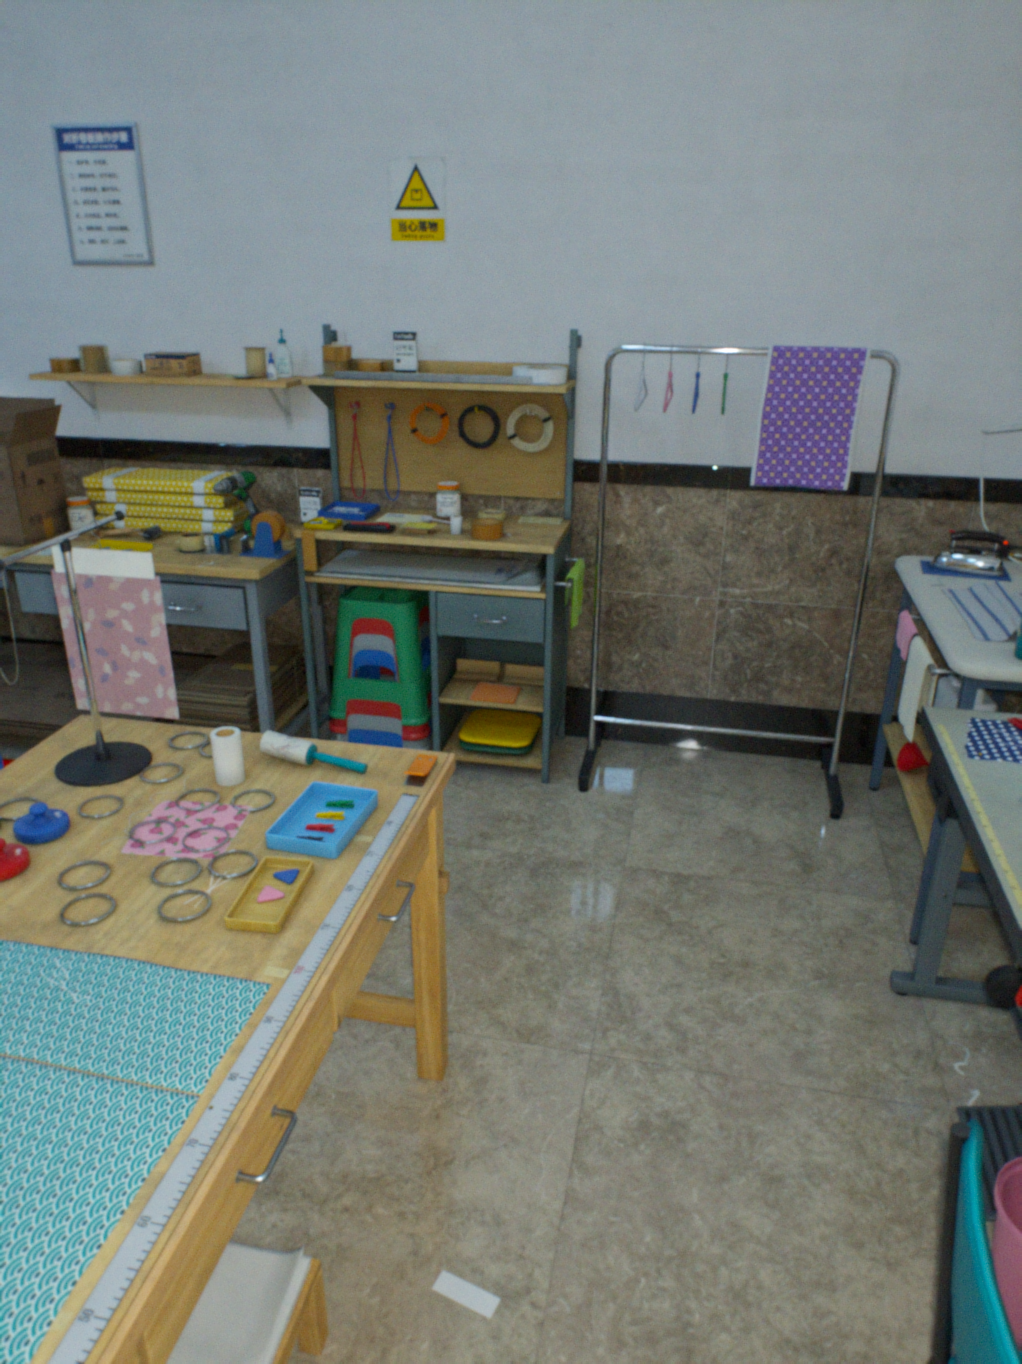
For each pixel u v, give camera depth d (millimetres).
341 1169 2001
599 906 2831
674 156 3028
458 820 3264
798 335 3151
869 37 2811
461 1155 2035
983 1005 2461
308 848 1625
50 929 1445
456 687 3541
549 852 3090
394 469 3555
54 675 3848
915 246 2988
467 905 2830
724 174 3019
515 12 2968
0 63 3337
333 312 3430
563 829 3216
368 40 3079
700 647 3606
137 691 1959
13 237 3564
